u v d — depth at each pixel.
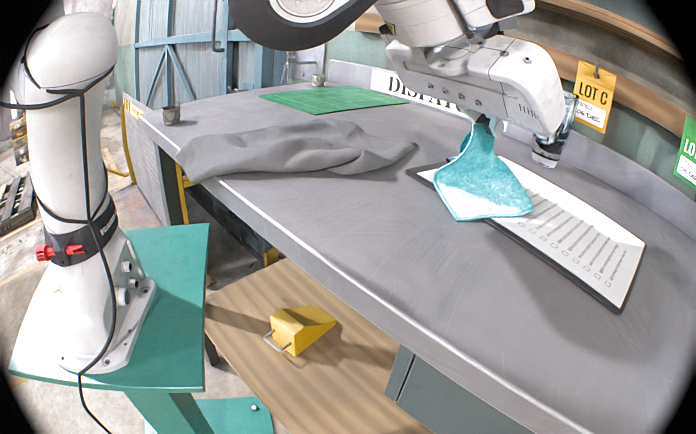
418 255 0.298
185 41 1.533
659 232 0.399
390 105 0.779
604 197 0.479
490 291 0.264
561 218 0.376
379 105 0.755
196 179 0.388
